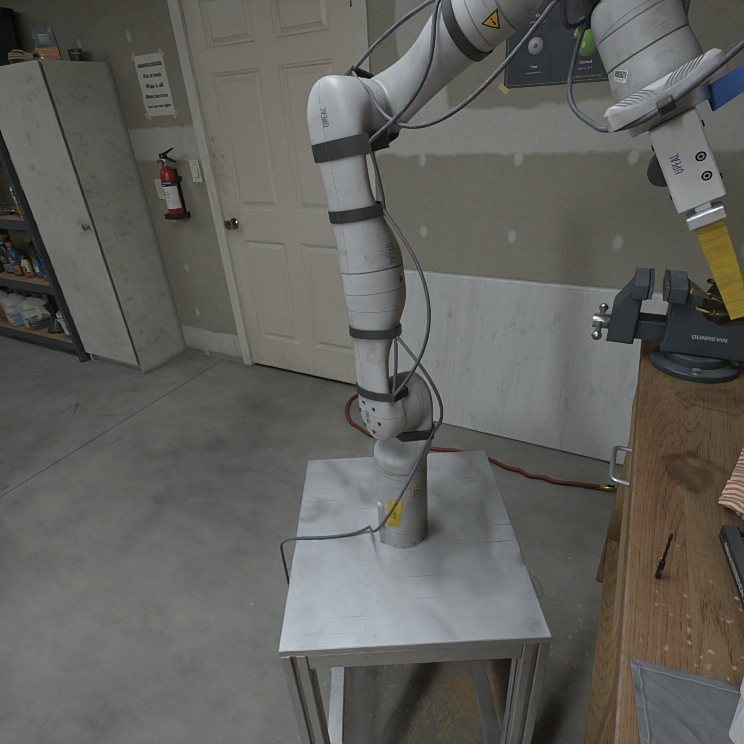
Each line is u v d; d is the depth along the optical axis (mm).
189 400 2824
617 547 1487
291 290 2742
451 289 2209
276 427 2526
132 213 2876
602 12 427
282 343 2962
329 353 2818
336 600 791
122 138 2742
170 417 2673
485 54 513
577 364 2053
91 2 2485
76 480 2242
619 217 1820
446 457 1094
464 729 1257
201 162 2601
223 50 2264
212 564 1772
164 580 1722
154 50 2439
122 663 1466
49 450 2465
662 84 395
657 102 399
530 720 829
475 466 1061
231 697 1361
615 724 472
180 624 1568
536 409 2201
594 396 2062
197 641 1513
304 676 754
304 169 2351
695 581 600
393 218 2248
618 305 1048
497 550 859
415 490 816
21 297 3758
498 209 2011
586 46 1635
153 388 2977
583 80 1681
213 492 2114
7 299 3701
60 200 2700
